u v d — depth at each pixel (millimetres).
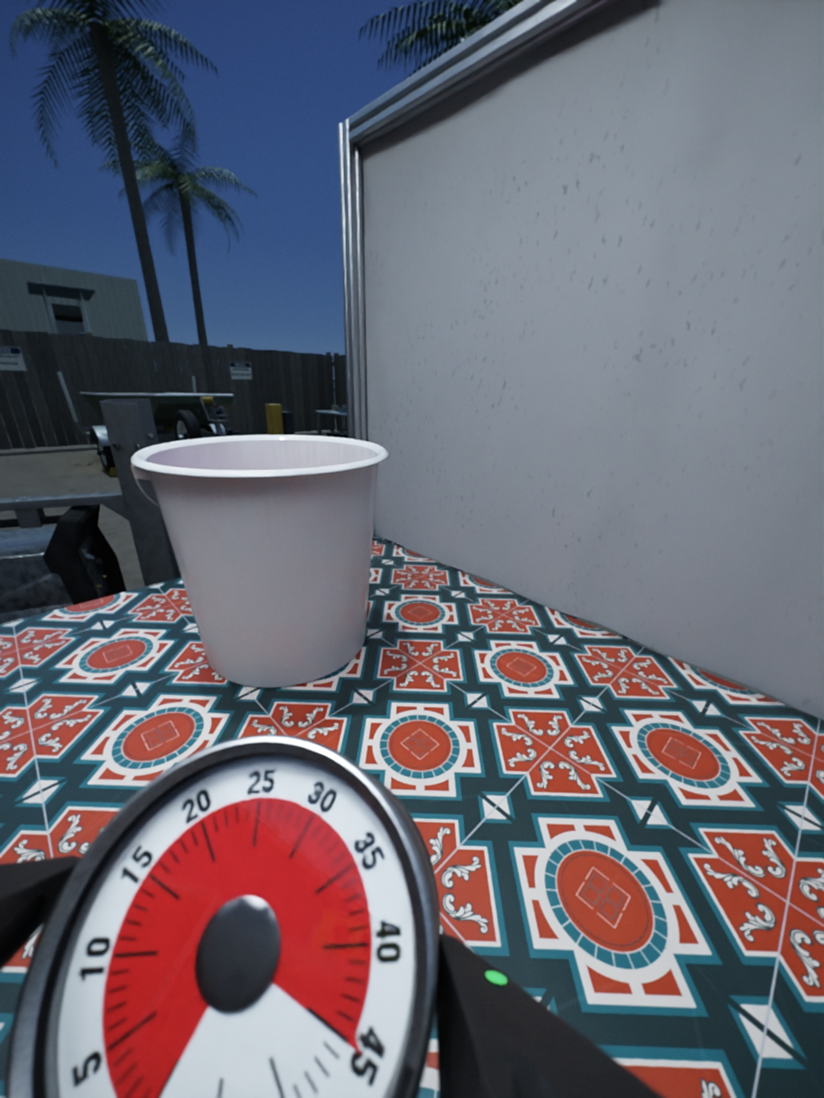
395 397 845
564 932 282
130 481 1104
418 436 823
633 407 537
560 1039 70
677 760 416
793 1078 225
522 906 296
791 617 477
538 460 650
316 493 411
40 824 340
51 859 95
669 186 455
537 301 590
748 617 506
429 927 80
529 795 376
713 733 450
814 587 456
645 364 515
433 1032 237
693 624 549
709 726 460
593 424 574
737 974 264
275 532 409
